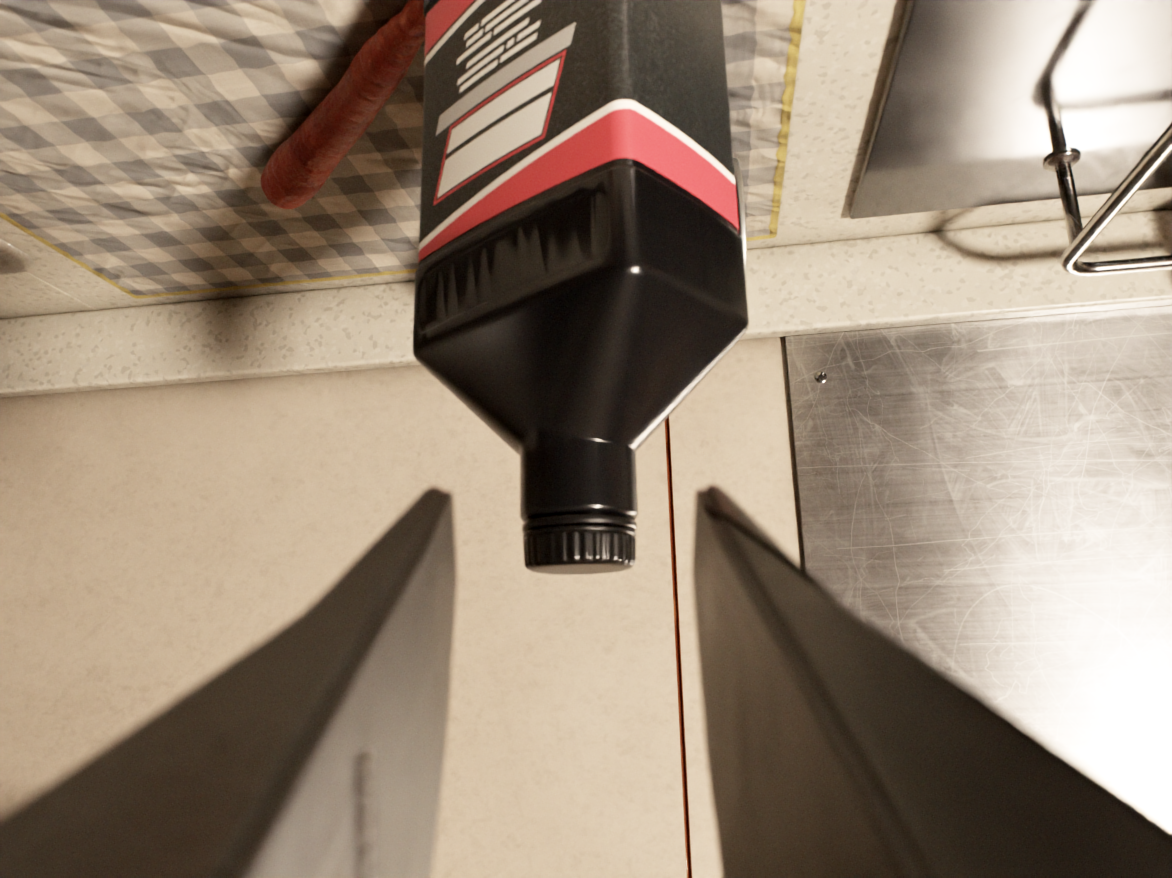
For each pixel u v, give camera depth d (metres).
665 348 0.224
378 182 0.466
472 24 0.265
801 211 0.509
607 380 0.219
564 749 0.506
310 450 0.582
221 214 0.495
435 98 0.274
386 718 0.062
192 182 0.462
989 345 0.524
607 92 0.220
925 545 0.500
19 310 0.620
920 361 0.528
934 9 0.345
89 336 0.615
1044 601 0.482
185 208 0.488
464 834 0.503
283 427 0.590
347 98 0.369
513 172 0.237
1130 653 0.469
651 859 0.484
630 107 0.218
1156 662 0.465
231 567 0.570
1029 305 0.514
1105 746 0.459
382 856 0.062
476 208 0.246
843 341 0.539
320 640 0.058
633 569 0.527
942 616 0.488
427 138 0.274
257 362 0.588
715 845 0.481
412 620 0.070
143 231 0.512
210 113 0.405
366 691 0.057
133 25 0.350
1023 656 0.476
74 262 0.550
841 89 0.401
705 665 0.084
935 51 0.369
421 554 0.073
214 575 0.570
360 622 0.061
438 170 0.265
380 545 0.074
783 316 0.537
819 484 0.518
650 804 0.491
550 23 0.239
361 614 0.062
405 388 0.583
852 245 0.542
